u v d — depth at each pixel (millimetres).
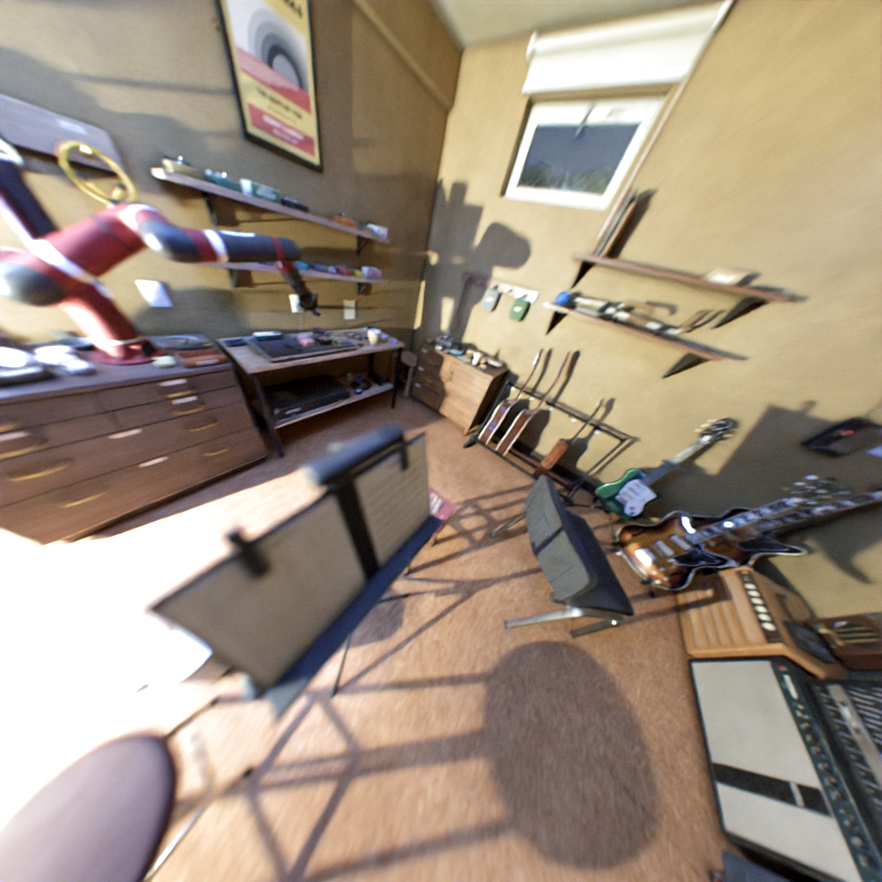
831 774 732
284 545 323
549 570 903
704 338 1334
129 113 817
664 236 1273
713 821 852
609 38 1107
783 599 1164
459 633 1117
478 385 1990
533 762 865
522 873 698
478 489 1875
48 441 815
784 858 706
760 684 968
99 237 668
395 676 958
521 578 1391
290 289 1500
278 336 1430
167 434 1071
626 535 1553
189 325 1232
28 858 395
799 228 1029
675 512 1386
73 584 956
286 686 370
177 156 934
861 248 965
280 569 328
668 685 1142
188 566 1084
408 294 2321
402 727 860
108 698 770
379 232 1598
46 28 665
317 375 2023
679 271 1291
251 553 281
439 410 2428
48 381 779
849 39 831
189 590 246
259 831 660
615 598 957
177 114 885
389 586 496
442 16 1293
